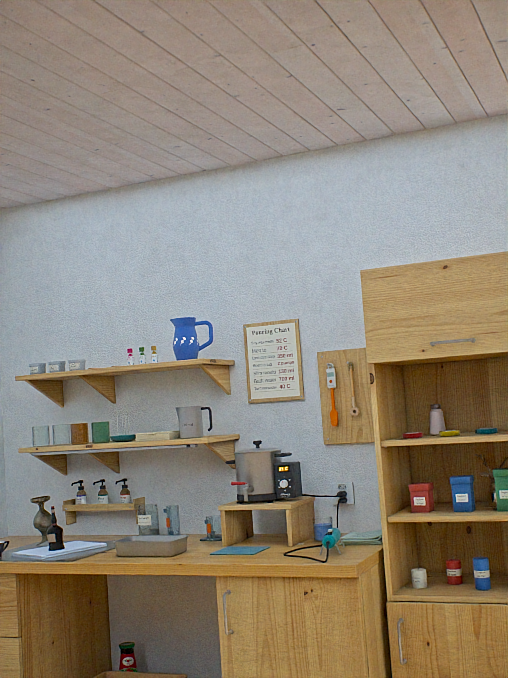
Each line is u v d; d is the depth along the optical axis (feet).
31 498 12.112
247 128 10.537
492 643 9.123
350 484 11.194
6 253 13.581
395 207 11.164
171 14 7.398
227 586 9.696
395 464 10.253
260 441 11.071
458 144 10.883
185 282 12.315
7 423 13.427
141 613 12.355
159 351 12.431
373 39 8.195
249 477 10.816
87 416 12.860
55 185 12.493
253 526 11.740
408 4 7.519
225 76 8.850
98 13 7.290
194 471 12.126
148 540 10.877
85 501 12.622
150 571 9.938
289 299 11.682
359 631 9.083
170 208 12.465
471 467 10.579
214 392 12.059
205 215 12.238
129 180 12.494
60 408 13.054
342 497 11.229
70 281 13.086
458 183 10.861
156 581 12.283
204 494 12.049
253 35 7.925
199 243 12.255
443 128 10.967
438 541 10.696
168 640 12.167
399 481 10.342
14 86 8.738
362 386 11.169
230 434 11.801
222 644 9.688
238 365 11.934
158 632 12.234
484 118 10.772
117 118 9.873
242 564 9.496
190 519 12.117
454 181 10.882
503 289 9.239
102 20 7.423
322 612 9.250
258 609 9.538
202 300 12.196
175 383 12.306
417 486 9.920
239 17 7.542
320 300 11.508
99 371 11.683
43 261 13.297
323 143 11.356
